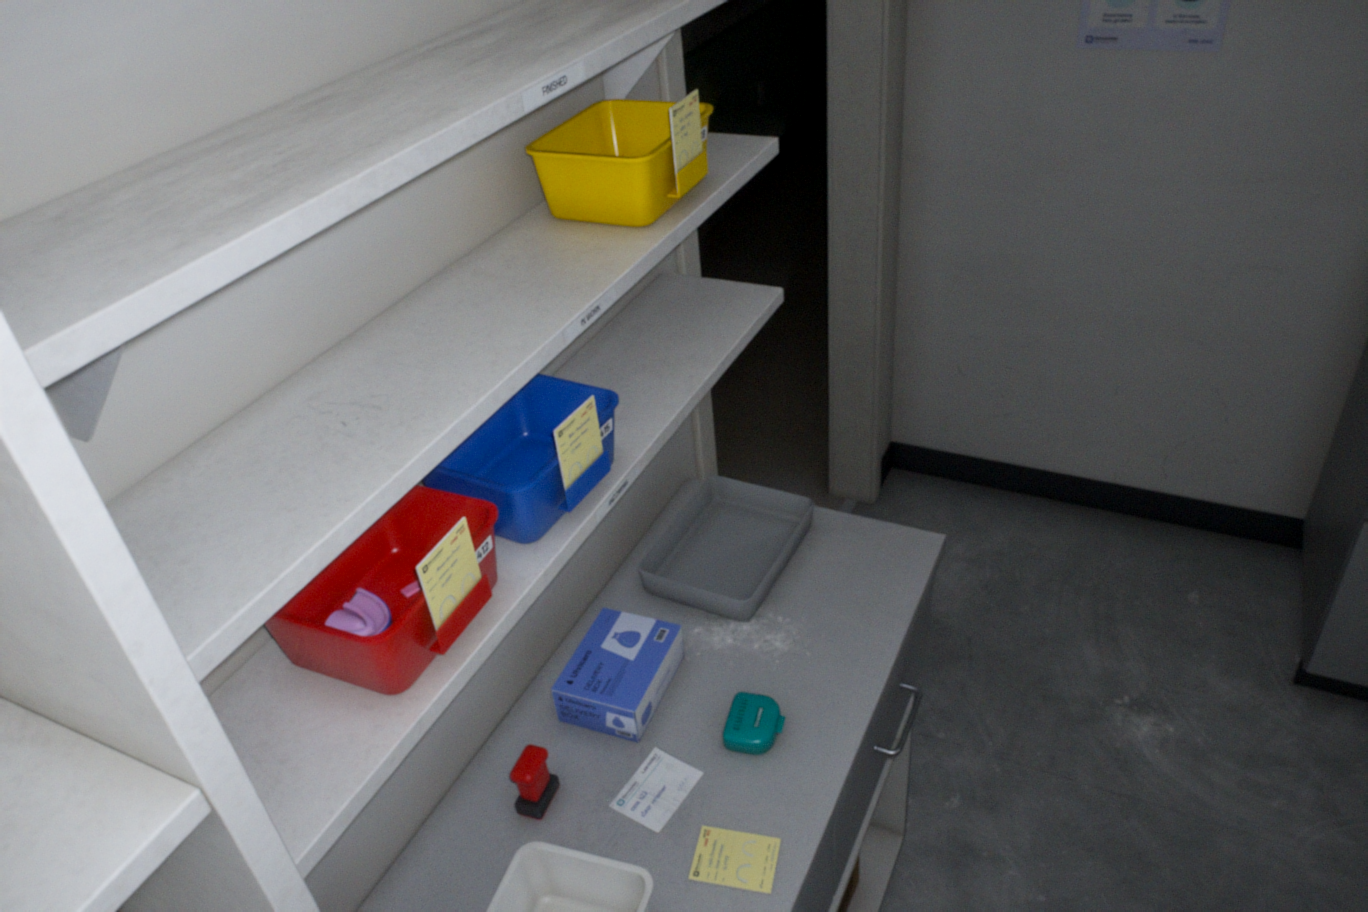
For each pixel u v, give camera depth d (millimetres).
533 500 1001
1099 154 2445
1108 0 2256
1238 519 2808
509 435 1176
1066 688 2457
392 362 922
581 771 1288
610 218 1131
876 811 2038
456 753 1290
